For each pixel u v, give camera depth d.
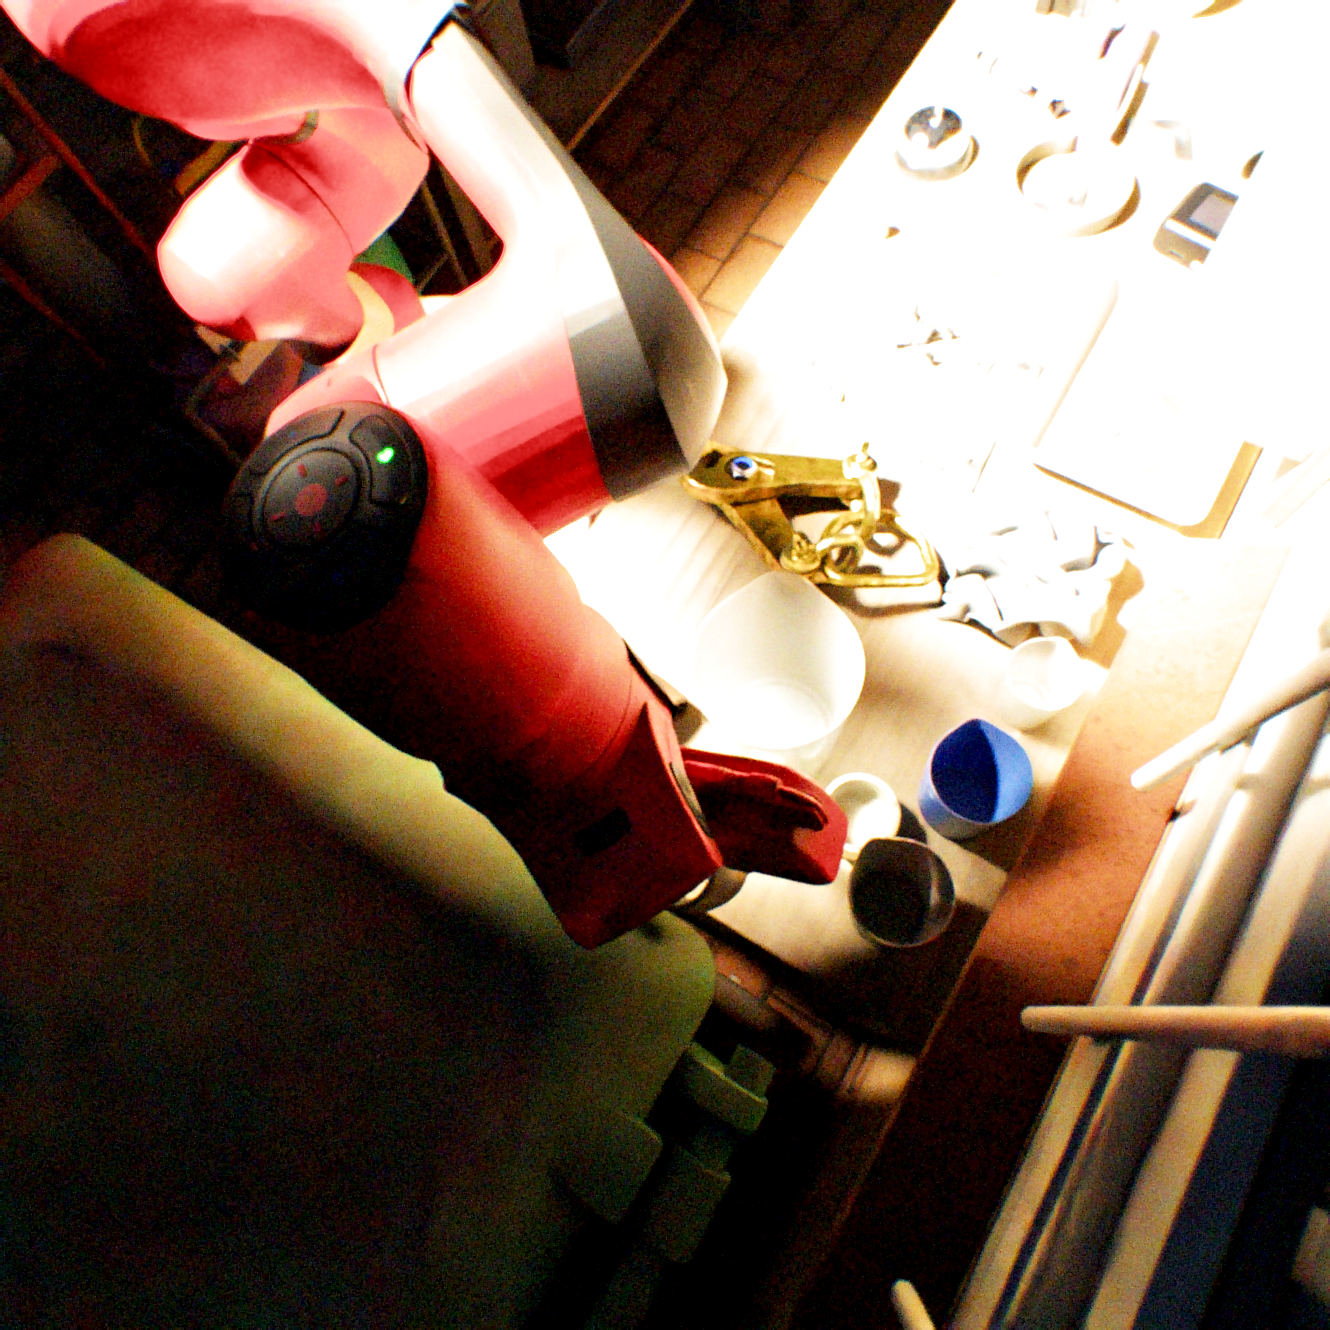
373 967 0.553
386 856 0.572
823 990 1.198
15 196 1.424
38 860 0.600
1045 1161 0.357
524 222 0.324
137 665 0.640
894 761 0.739
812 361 0.872
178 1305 0.501
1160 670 0.568
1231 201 0.850
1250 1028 0.236
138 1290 0.506
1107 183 0.918
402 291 0.860
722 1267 1.359
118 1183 0.526
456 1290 0.491
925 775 0.659
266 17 0.329
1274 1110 0.346
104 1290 0.507
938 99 0.982
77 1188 0.527
